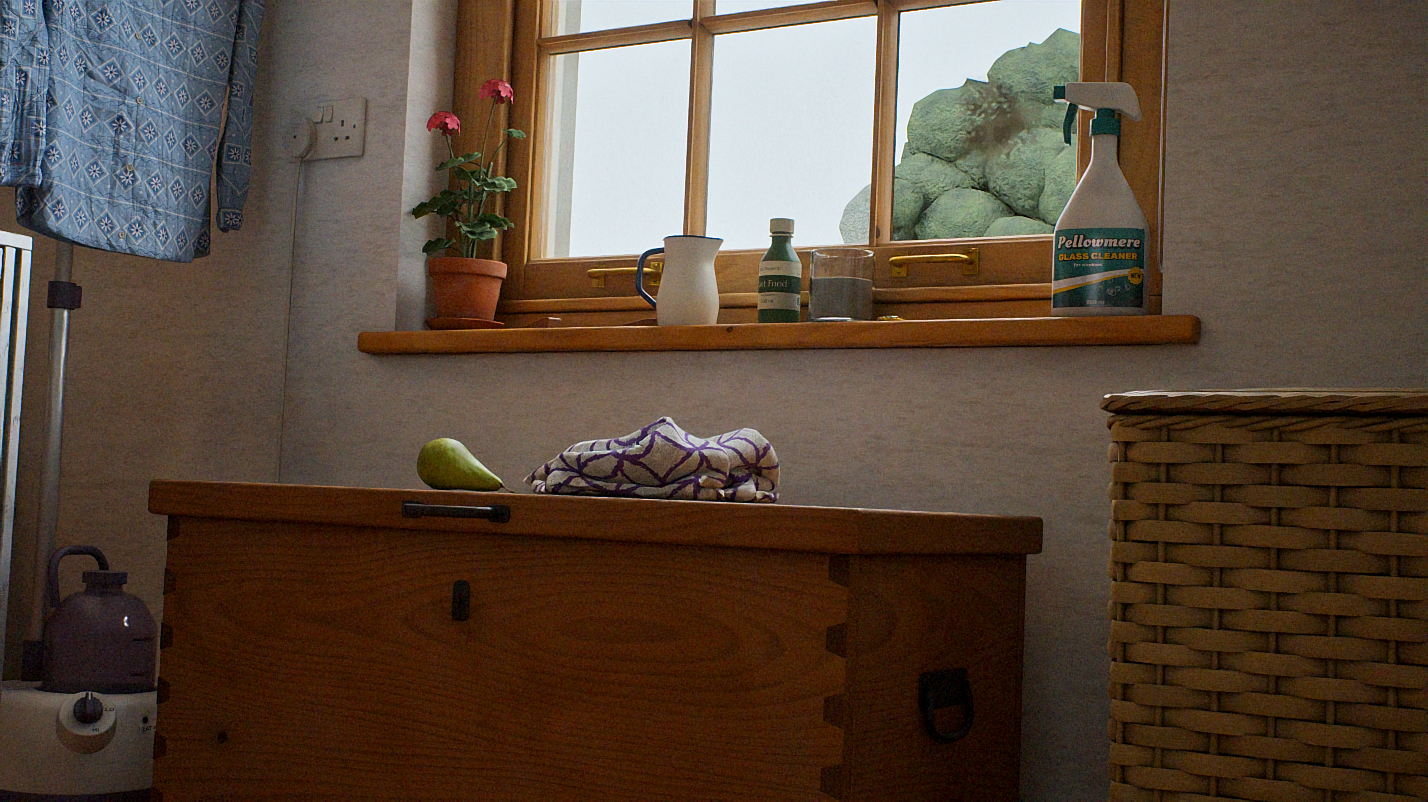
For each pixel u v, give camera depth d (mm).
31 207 2313
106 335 2806
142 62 2446
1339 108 1820
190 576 1970
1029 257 2104
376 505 1810
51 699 2275
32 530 2866
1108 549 1913
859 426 2085
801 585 1560
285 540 1897
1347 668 1394
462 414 2407
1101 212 1944
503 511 1719
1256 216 1856
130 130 2419
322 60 2599
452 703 1758
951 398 2025
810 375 2125
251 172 2660
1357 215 1802
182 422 2698
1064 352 1957
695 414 2207
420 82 2528
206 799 1930
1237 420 1443
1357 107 1810
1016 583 1860
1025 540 1838
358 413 2508
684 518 1611
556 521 1688
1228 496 1451
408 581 1801
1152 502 1479
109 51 2403
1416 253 1769
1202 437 1459
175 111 2490
